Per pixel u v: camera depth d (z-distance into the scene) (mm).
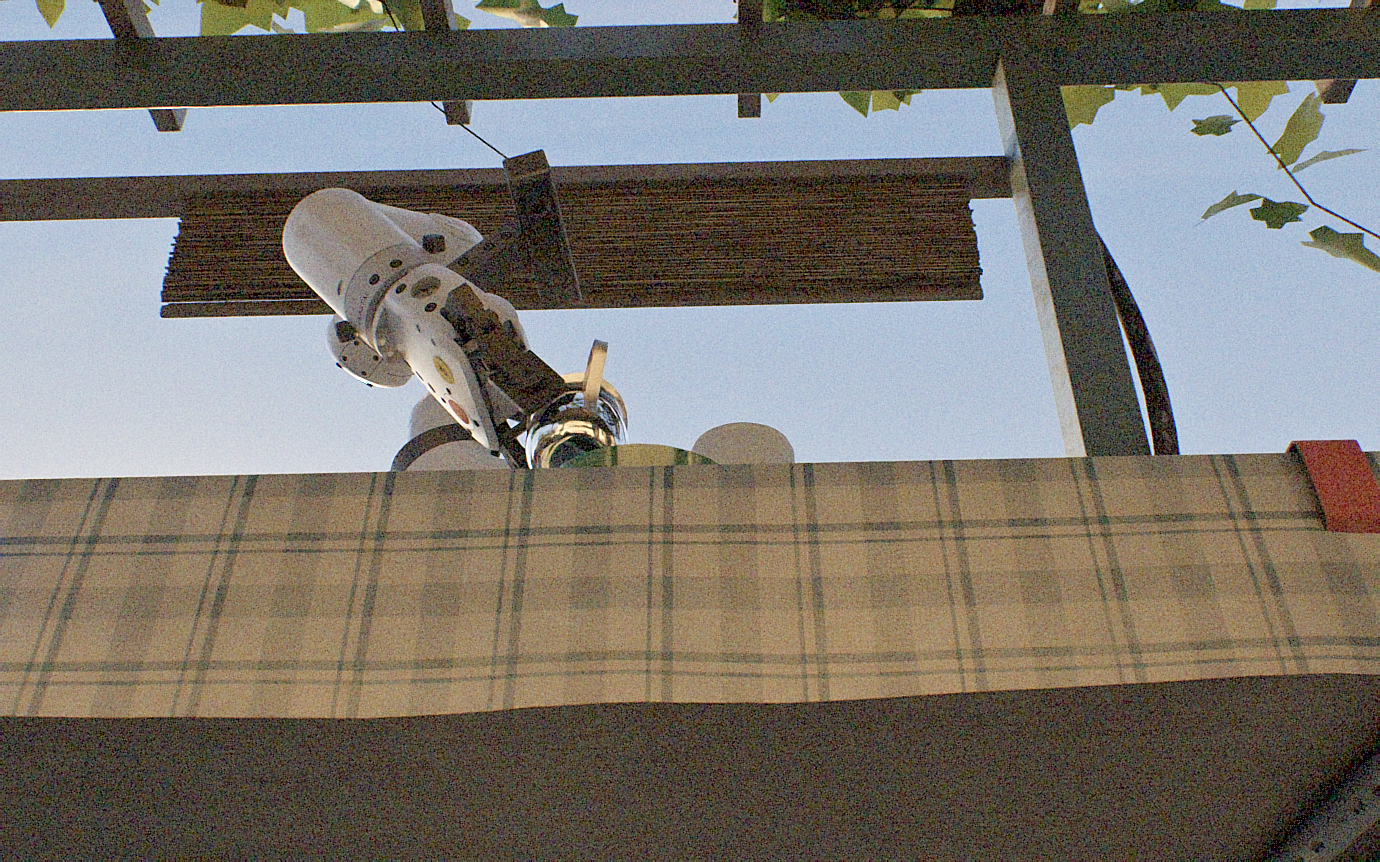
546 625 524
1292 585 527
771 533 553
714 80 2628
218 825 874
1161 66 2611
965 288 2420
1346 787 811
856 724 750
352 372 1020
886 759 793
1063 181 2359
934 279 2414
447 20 2627
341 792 828
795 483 569
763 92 2654
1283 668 504
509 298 2430
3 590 540
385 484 574
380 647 524
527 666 514
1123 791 840
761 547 549
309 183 2544
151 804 841
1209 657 509
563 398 794
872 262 2422
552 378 798
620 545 548
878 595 534
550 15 2787
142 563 549
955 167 2530
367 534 557
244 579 543
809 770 806
